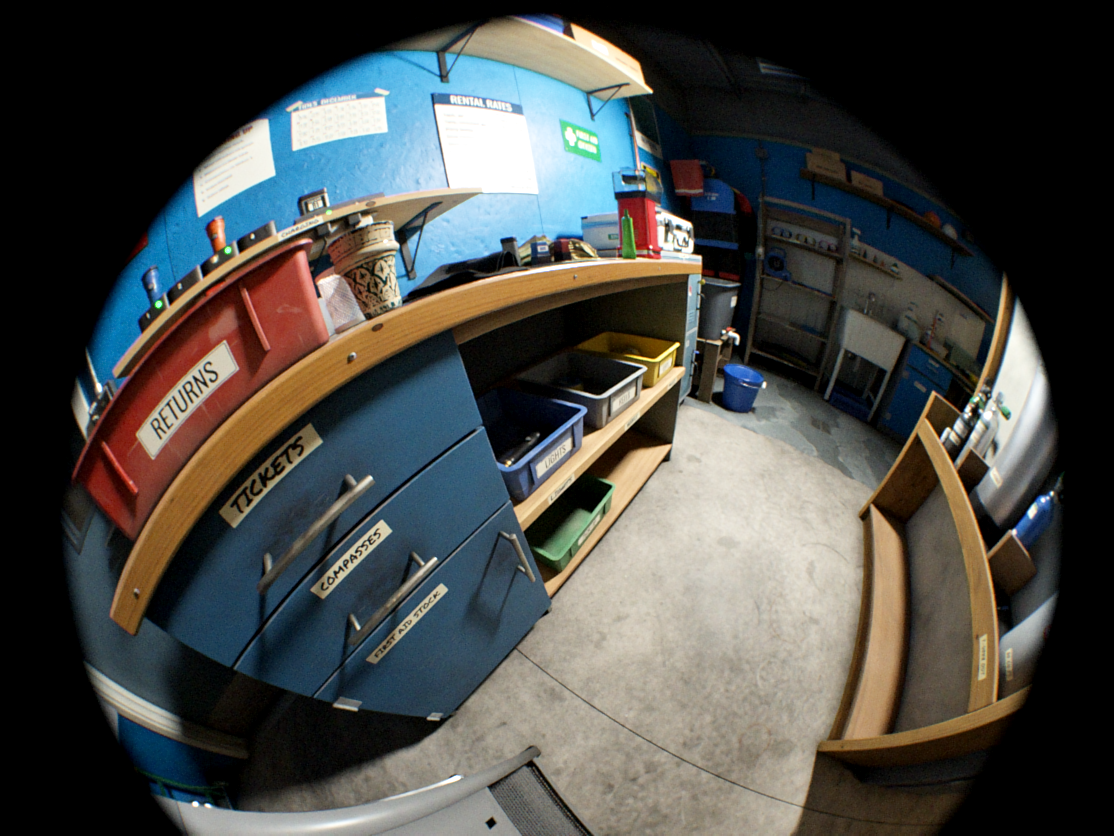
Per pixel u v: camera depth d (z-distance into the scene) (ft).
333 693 0.990
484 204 1.837
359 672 1.117
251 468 0.505
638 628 2.809
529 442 2.171
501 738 2.179
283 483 0.614
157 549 0.213
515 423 2.588
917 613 1.496
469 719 2.318
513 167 1.637
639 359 2.597
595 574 3.301
